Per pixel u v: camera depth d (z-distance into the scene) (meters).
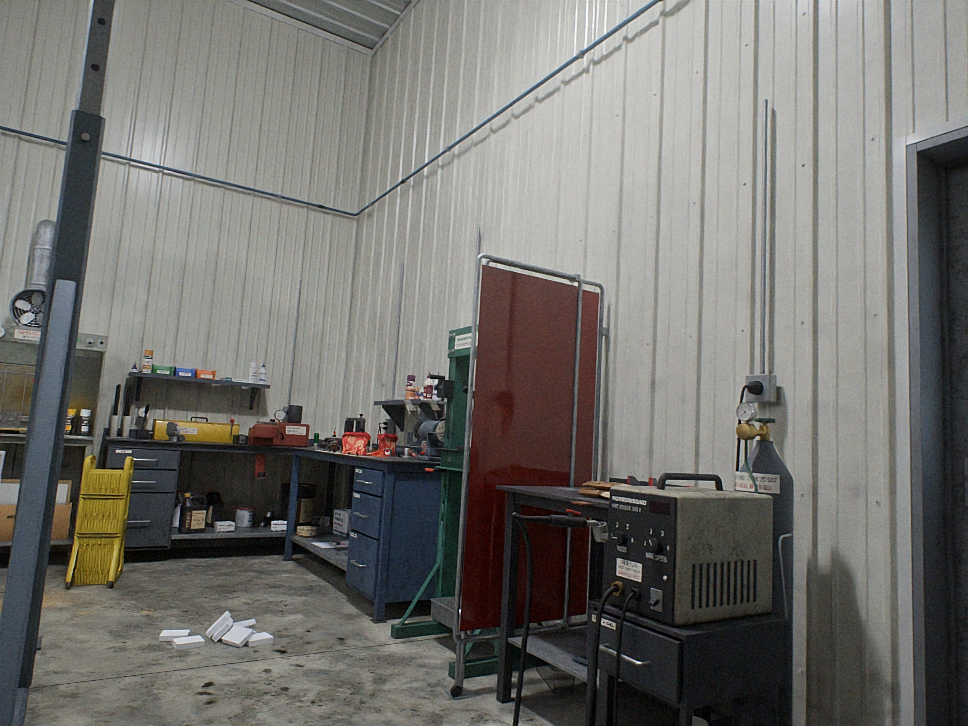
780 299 2.464
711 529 1.832
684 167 2.947
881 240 2.153
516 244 4.052
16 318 4.934
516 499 2.690
